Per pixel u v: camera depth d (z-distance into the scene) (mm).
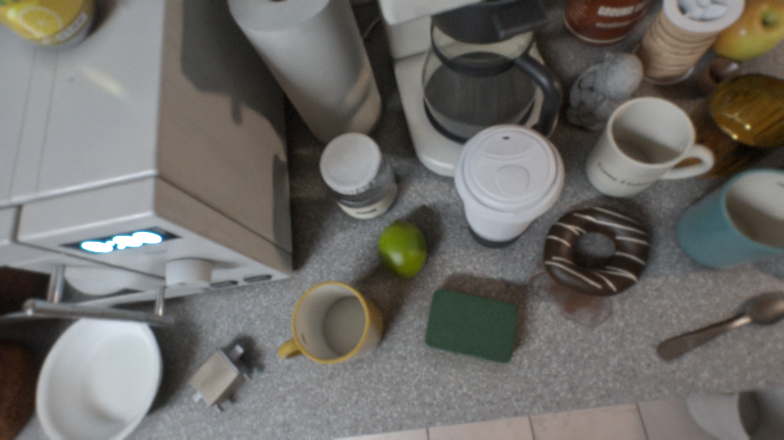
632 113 462
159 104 315
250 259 425
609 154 442
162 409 519
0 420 507
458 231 526
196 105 365
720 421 1025
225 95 424
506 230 413
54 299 349
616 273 449
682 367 441
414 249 477
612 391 445
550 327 474
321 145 598
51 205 304
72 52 346
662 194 499
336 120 523
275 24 379
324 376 499
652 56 516
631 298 469
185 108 346
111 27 348
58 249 326
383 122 593
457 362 480
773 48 531
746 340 439
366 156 466
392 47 544
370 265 532
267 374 511
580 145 534
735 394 961
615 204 504
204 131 371
